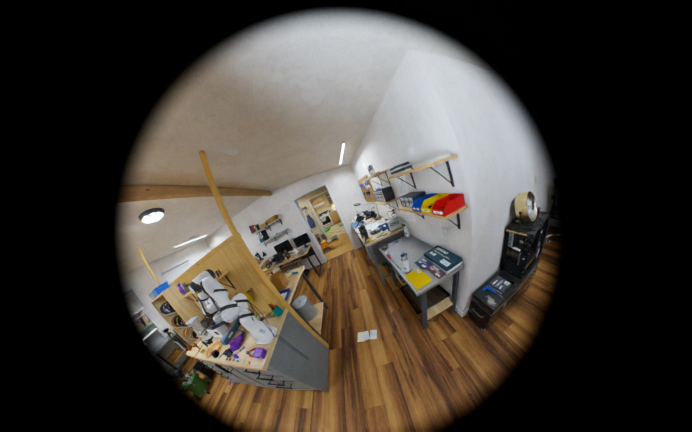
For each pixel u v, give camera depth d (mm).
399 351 893
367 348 1064
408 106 585
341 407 567
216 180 1181
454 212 573
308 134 1122
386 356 902
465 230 644
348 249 3829
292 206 3216
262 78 354
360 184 2707
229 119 511
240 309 653
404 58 341
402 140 864
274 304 980
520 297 543
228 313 555
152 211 660
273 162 1501
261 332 670
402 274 1002
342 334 1356
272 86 428
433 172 735
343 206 3269
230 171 1175
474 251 630
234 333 800
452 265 724
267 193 2841
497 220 576
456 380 429
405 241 1459
